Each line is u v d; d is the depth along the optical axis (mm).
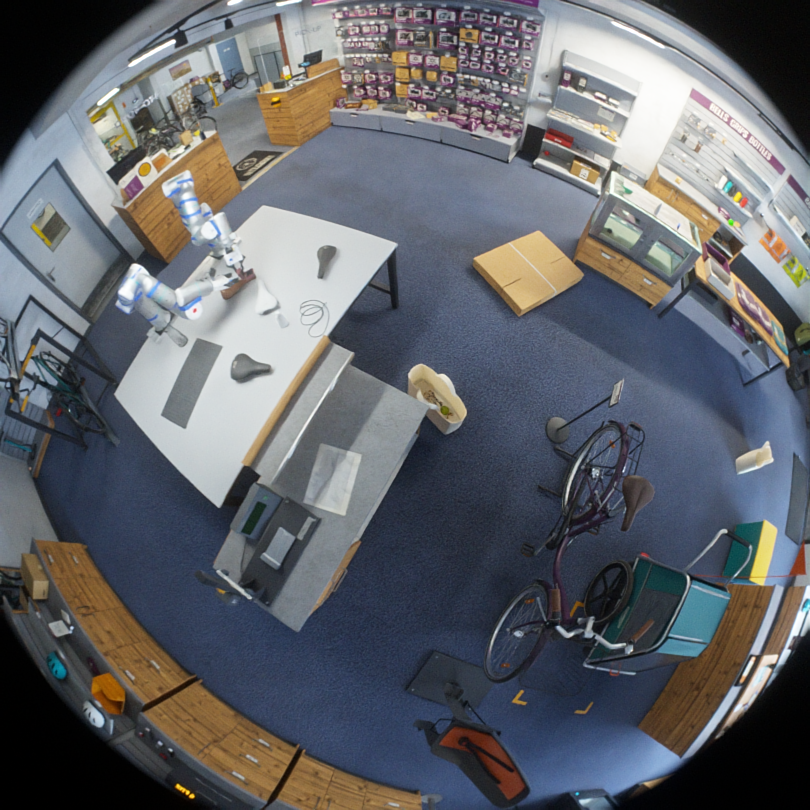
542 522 2041
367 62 2992
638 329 2588
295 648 1722
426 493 2139
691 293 2185
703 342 2553
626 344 2528
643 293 2560
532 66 2315
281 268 1935
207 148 2523
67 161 1258
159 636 1623
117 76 1038
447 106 3457
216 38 2469
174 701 1048
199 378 1666
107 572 1778
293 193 3308
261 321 1791
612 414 2303
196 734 864
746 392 2334
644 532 1951
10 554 845
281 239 2038
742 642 874
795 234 1485
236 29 2323
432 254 2863
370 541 2027
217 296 1879
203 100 5218
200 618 1748
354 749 1356
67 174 1366
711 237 2592
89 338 2708
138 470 2163
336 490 1432
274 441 1314
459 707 1131
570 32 1614
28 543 1213
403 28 2353
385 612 1846
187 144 2416
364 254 1951
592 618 969
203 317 1824
